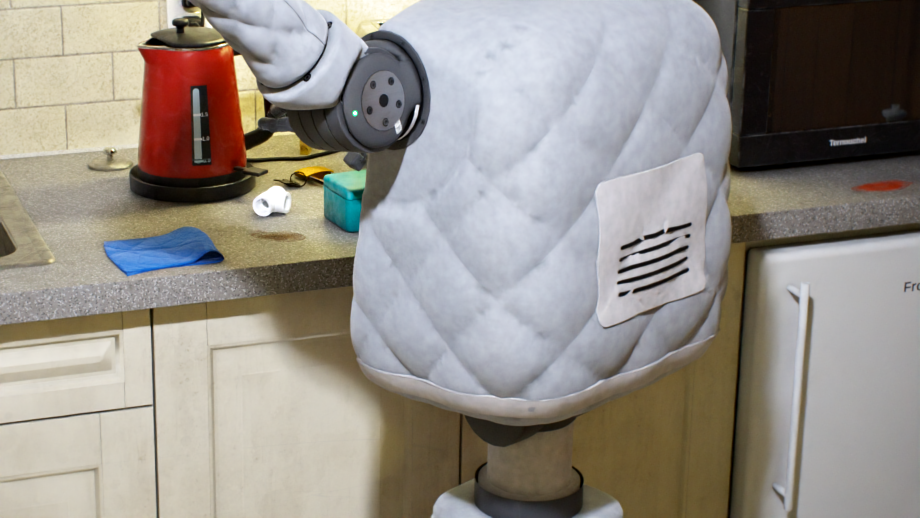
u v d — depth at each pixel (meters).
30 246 2.463
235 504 2.528
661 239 2.031
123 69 2.899
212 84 2.636
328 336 2.505
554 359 1.967
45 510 2.440
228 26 1.833
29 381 2.390
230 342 2.454
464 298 1.965
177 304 2.372
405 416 2.575
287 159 2.862
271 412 2.503
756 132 2.761
